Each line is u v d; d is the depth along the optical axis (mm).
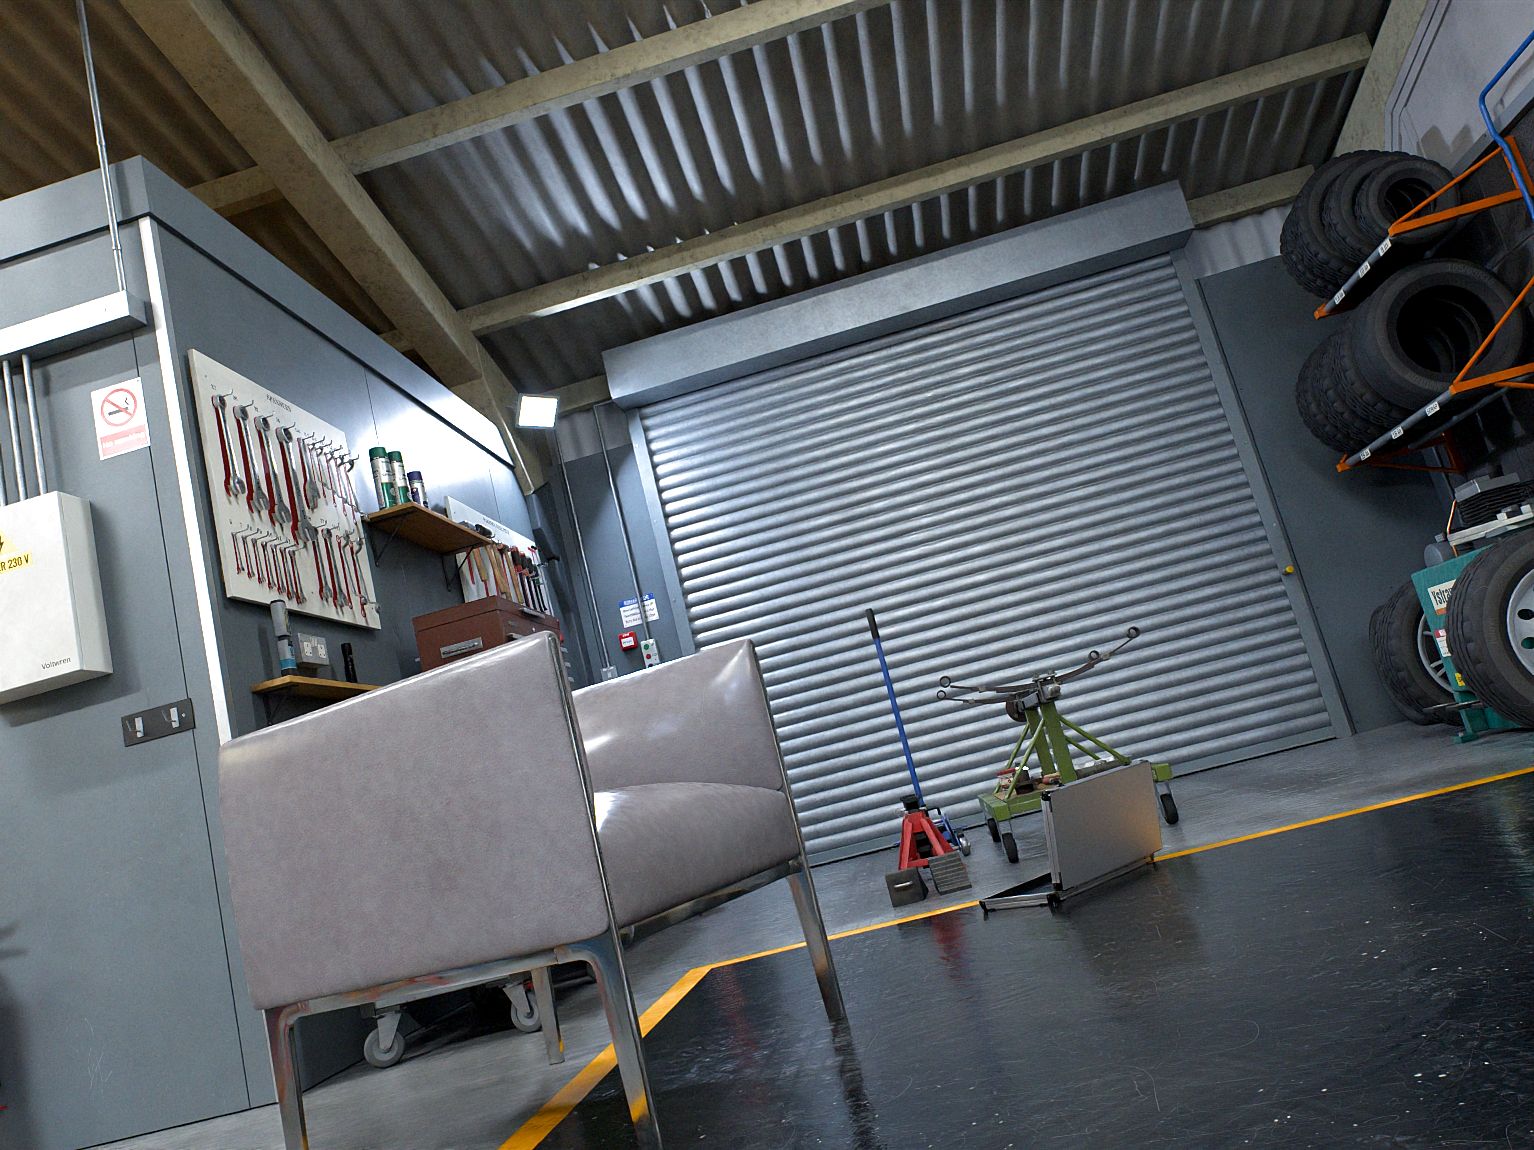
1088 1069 1390
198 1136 2509
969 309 6063
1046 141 5342
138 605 2933
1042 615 5797
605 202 5226
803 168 5332
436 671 1649
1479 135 4573
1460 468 5364
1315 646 5557
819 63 4807
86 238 3130
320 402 3854
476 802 1587
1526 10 4138
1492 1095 1022
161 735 2863
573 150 4939
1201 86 5275
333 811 1698
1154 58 5130
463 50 4365
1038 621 5785
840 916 3508
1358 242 4712
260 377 3489
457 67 4421
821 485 6066
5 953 2836
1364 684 5565
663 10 4410
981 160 5374
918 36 4786
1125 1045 1449
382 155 4538
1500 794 2647
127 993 2774
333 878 1688
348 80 4364
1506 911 1623
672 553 6101
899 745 5790
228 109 3967
